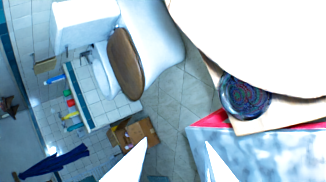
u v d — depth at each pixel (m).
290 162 0.348
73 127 2.044
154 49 1.389
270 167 0.391
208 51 0.199
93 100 2.189
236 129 0.316
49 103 3.246
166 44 1.477
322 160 0.290
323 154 0.287
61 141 3.185
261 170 0.413
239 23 0.152
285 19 0.125
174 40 1.526
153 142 2.313
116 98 2.309
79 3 1.183
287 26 0.126
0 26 1.036
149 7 1.500
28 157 2.870
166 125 2.138
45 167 2.774
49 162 2.783
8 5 0.922
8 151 2.733
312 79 0.126
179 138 2.025
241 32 0.154
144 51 1.320
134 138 2.213
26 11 1.069
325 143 0.281
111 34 1.518
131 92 1.426
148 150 2.680
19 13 1.045
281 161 0.365
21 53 1.483
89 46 2.012
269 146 0.382
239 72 0.182
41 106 3.171
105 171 3.377
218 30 0.171
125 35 1.281
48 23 1.324
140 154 0.164
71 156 2.911
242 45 0.159
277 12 0.127
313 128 0.313
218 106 1.500
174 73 1.780
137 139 2.214
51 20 1.205
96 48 1.872
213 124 0.544
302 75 0.132
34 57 1.673
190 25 0.206
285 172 0.362
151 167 2.790
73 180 3.016
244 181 0.463
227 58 0.179
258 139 0.400
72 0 1.167
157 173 2.704
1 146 2.695
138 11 1.413
